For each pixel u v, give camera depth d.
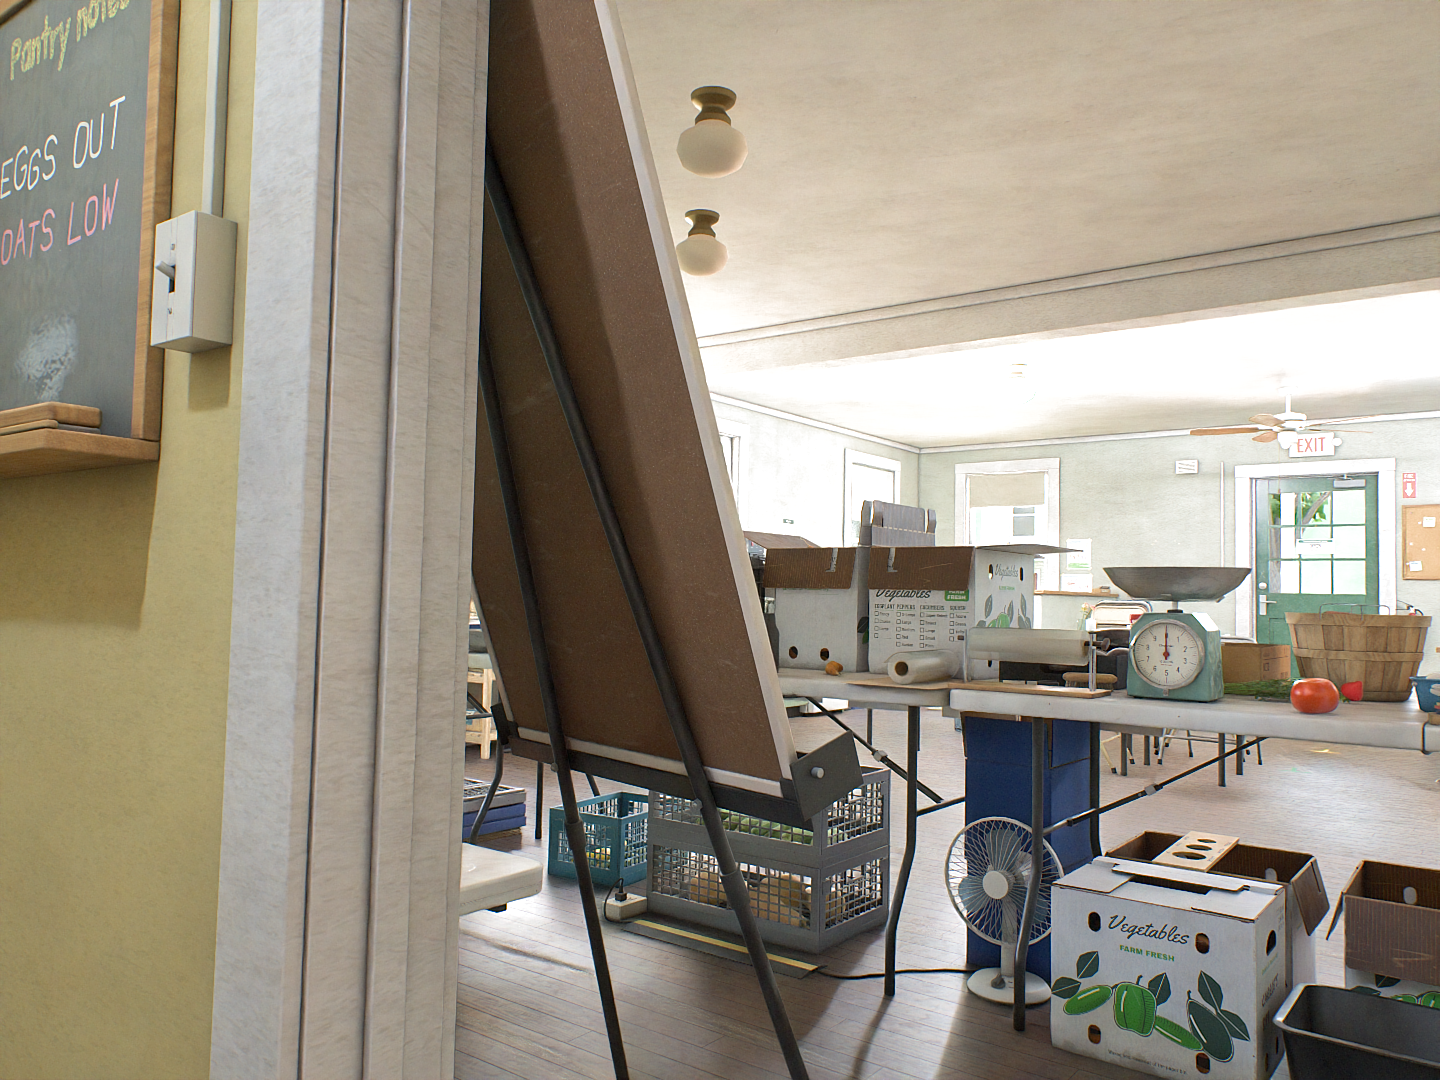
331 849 0.899
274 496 0.913
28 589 1.257
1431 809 5.170
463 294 1.017
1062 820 2.616
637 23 3.048
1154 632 2.291
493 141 1.173
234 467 0.993
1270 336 6.393
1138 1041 2.184
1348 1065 1.985
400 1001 0.939
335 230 0.914
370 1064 0.914
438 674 0.988
